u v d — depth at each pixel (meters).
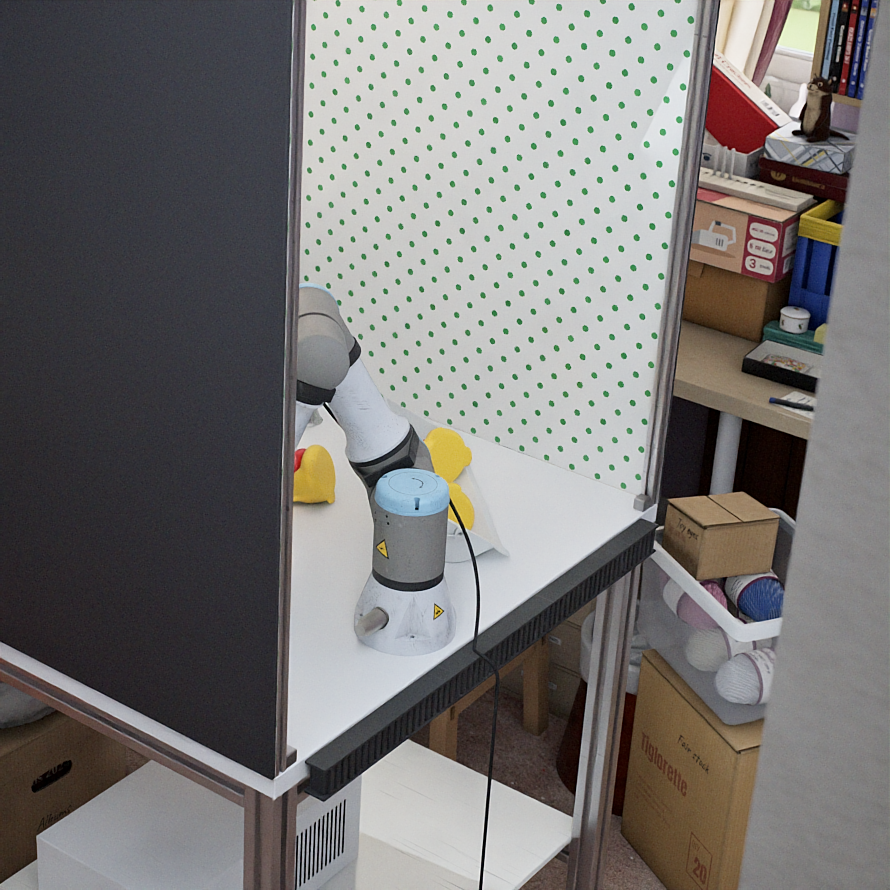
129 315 2.034
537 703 3.638
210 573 2.095
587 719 2.931
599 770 2.951
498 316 2.843
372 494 2.411
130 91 1.924
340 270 2.996
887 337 0.976
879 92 0.935
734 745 3.025
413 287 2.920
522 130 2.708
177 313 1.990
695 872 3.192
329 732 2.239
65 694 2.352
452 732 3.379
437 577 2.385
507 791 3.127
